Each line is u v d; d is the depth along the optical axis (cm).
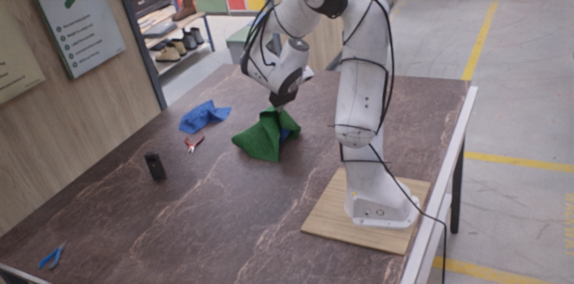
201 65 487.5
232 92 220.3
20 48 159.7
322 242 131.1
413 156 158.0
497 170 279.3
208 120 198.1
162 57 468.2
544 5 486.0
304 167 162.0
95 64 187.8
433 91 192.9
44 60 170.6
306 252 128.8
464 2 528.8
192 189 161.0
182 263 132.3
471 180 275.3
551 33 427.0
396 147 163.8
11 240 152.3
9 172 164.7
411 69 408.1
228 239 137.7
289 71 134.2
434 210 135.5
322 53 391.6
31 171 172.0
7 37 155.3
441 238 241.3
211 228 142.8
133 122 213.4
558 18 452.9
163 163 177.5
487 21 472.6
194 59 504.7
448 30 468.3
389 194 128.9
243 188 157.2
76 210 160.7
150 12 665.6
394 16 524.2
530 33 433.7
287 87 135.2
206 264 130.6
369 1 101.5
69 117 183.2
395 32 484.5
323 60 395.5
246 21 587.6
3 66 155.4
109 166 181.4
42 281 135.8
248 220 143.4
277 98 152.8
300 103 201.3
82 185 173.1
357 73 108.7
